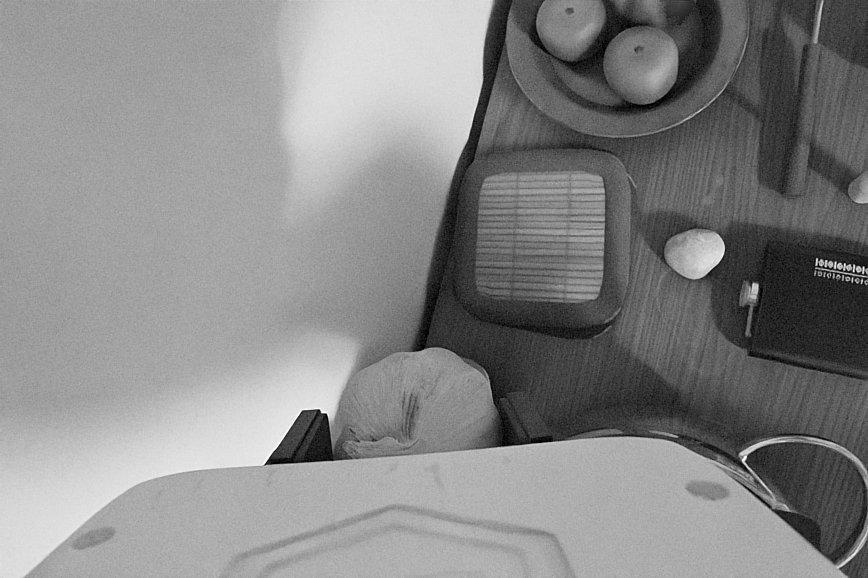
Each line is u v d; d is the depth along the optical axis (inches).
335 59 12.94
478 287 19.66
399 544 2.45
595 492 2.73
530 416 5.37
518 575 2.12
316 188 13.58
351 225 15.41
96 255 8.57
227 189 10.93
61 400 8.49
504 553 2.30
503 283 19.32
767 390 15.94
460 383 5.77
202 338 11.26
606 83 18.62
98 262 8.63
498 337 19.57
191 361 11.10
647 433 11.87
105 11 7.62
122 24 7.93
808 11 16.36
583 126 17.96
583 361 18.33
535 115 19.82
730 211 16.90
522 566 2.19
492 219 19.70
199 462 11.93
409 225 18.57
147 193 9.21
